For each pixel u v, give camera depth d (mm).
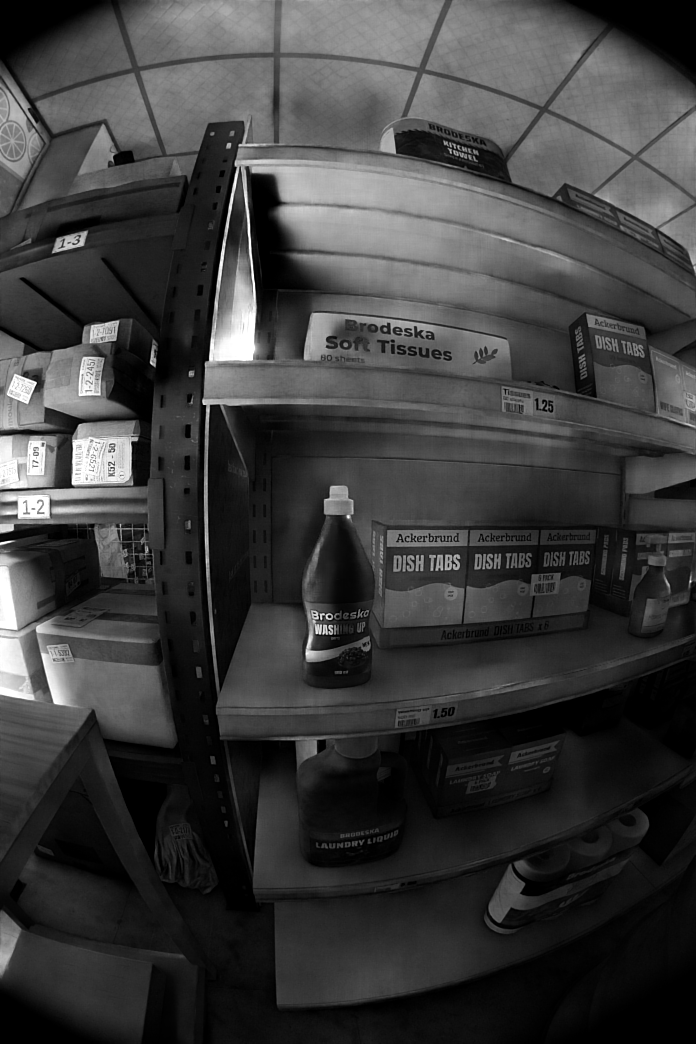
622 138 782
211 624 554
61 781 235
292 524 699
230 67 691
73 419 554
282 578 706
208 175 469
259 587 696
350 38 575
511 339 716
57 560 739
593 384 427
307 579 369
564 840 428
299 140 1205
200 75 706
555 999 256
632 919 400
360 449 701
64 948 266
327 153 283
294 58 679
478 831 468
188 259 489
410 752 720
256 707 336
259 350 653
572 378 743
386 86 838
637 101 524
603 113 683
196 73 690
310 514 701
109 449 504
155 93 749
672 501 646
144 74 621
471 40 512
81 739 291
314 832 403
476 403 331
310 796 398
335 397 315
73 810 607
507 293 589
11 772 200
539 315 669
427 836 472
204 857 718
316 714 336
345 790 398
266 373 305
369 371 315
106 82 596
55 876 562
